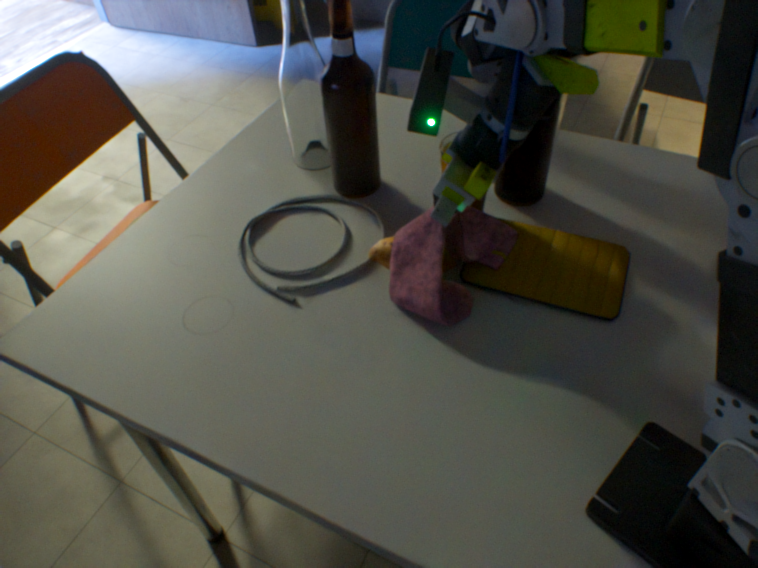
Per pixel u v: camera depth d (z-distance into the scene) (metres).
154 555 1.259
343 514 0.559
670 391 0.632
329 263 0.801
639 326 0.696
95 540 1.289
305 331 0.720
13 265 1.057
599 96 2.471
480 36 0.538
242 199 0.912
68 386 0.682
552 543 0.530
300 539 1.265
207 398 0.660
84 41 3.177
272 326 0.728
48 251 1.978
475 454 0.594
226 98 2.645
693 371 0.648
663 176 0.892
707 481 0.475
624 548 0.524
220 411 0.647
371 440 0.612
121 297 0.779
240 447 0.615
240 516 1.308
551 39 0.459
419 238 0.722
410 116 0.541
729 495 0.440
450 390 0.649
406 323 0.719
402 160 0.961
